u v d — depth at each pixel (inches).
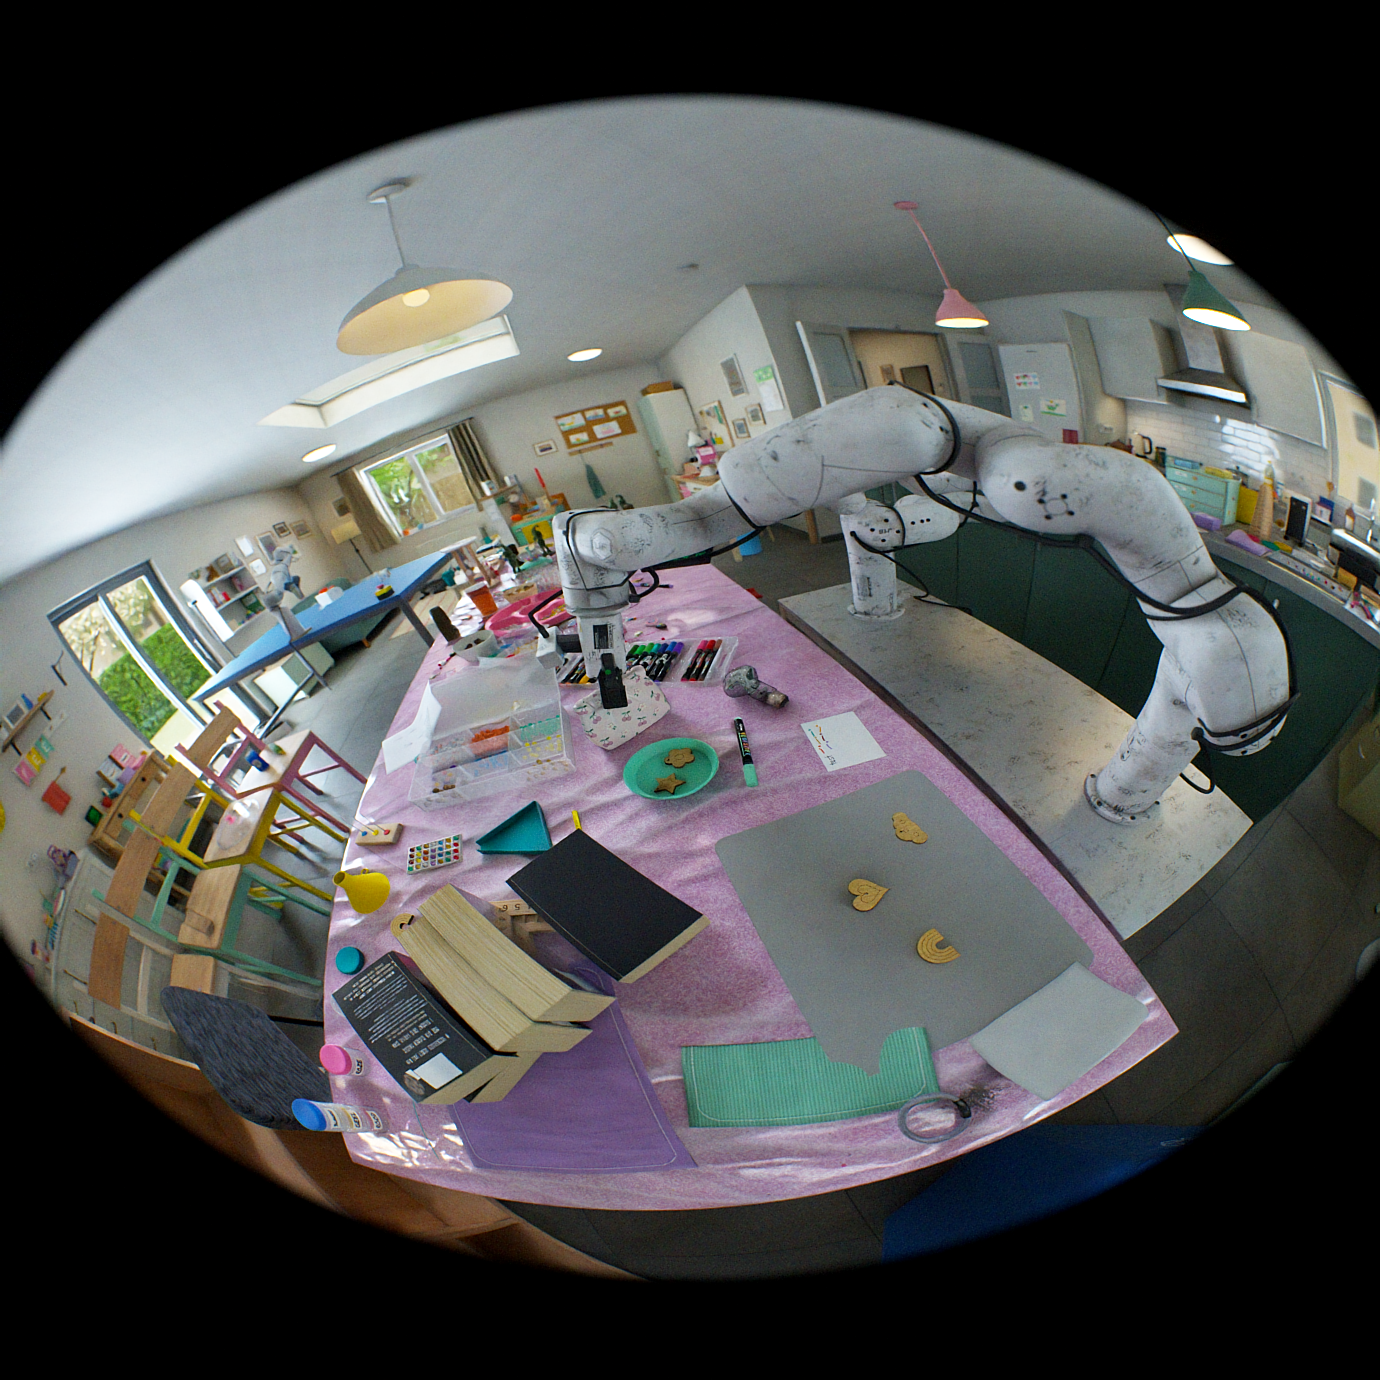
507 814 22.32
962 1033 8.44
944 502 12.53
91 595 44.41
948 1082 6.88
